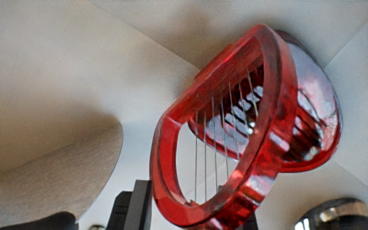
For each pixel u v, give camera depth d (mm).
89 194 196
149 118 243
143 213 125
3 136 258
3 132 256
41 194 223
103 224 313
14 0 195
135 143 256
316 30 202
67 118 246
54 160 251
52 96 235
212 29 205
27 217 209
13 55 217
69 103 238
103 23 205
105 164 212
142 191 137
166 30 207
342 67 215
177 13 200
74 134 254
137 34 208
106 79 227
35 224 182
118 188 284
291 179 272
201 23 203
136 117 243
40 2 196
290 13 197
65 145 260
